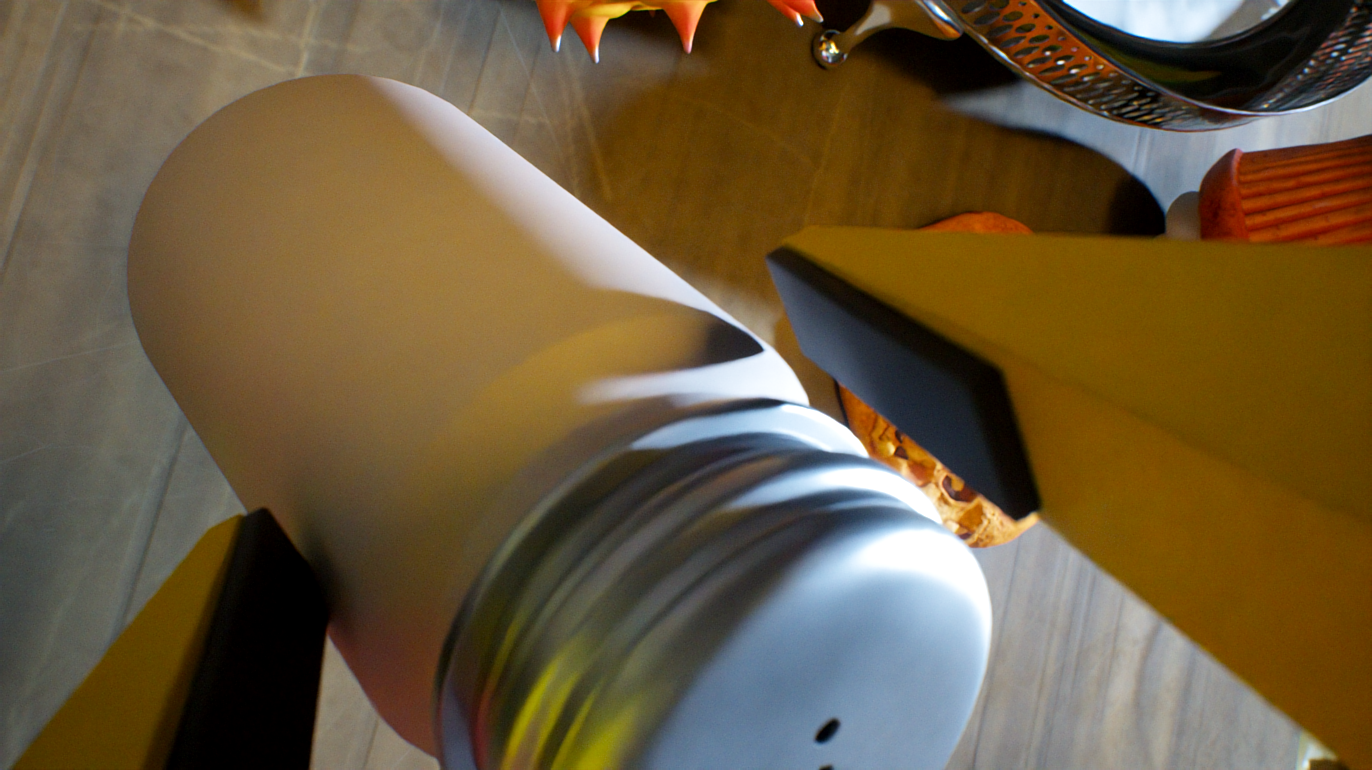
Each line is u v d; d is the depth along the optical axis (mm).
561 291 77
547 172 216
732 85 239
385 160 101
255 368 88
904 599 61
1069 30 221
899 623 61
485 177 99
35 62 170
